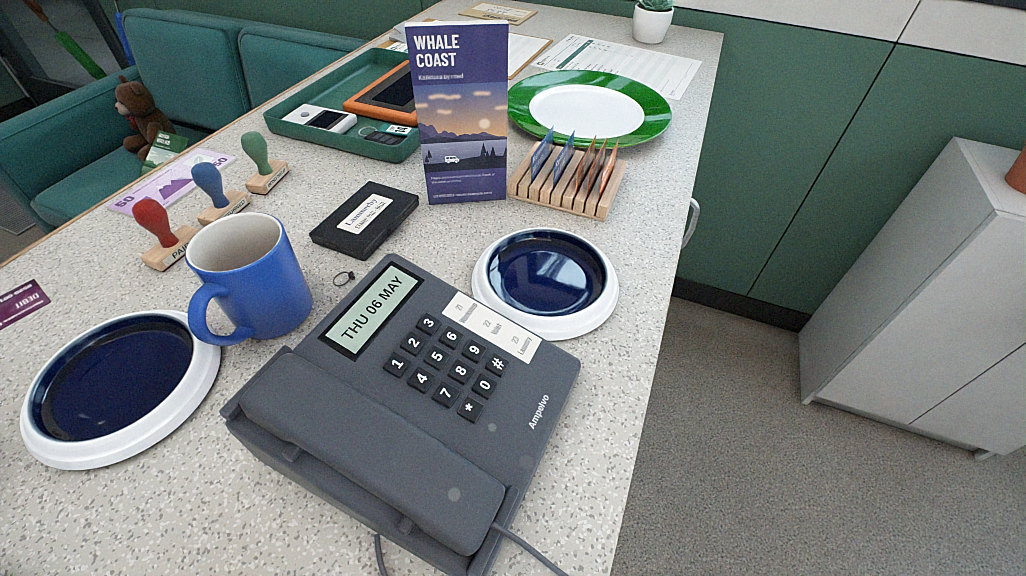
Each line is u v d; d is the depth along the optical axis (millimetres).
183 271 484
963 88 965
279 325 416
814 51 1028
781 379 1466
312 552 306
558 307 453
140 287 467
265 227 415
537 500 334
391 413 287
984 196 872
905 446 1314
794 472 1259
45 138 1379
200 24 1364
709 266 1556
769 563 1102
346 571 299
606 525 323
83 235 520
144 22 1418
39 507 318
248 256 434
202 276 358
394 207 543
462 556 283
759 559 1108
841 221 1274
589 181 540
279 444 294
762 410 1389
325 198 577
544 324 424
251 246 429
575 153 619
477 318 389
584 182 572
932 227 1012
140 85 1381
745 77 1120
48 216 1356
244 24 1475
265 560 302
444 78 459
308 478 289
